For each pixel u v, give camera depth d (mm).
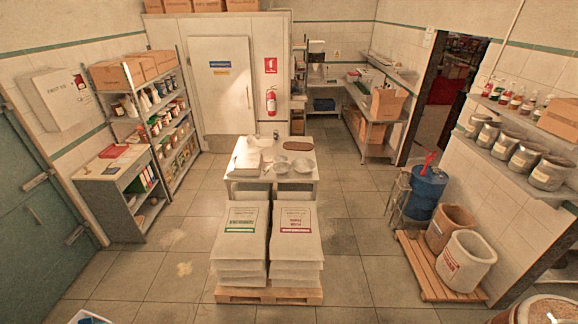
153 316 2130
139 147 2766
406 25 3711
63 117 2058
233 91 3848
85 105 2282
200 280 2411
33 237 2013
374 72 4600
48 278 2140
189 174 3961
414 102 3469
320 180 3780
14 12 1802
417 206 2696
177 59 3675
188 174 3961
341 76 5748
